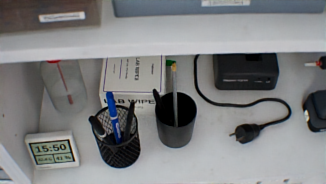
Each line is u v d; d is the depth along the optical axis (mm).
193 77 853
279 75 855
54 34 421
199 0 413
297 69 863
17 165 648
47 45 413
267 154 755
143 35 418
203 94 830
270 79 797
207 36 417
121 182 729
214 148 765
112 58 783
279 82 845
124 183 728
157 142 773
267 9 427
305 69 863
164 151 763
